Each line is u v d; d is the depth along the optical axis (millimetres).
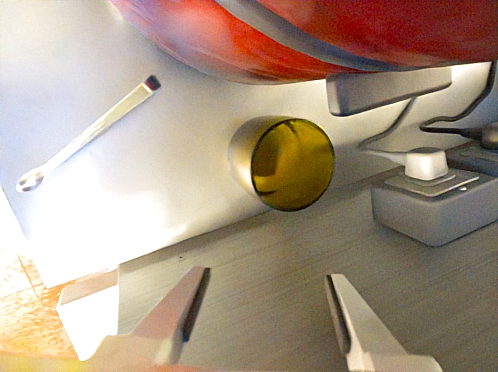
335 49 125
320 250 286
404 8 89
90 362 55
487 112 451
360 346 77
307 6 95
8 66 258
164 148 314
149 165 312
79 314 321
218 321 228
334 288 106
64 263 306
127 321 248
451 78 194
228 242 336
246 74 219
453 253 244
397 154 305
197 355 203
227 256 309
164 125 309
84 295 322
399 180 293
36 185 263
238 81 262
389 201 284
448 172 281
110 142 296
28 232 290
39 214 289
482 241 251
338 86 172
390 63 127
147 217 323
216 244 337
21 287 1082
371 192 304
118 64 284
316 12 96
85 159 292
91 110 285
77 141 264
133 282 300
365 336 80
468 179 265
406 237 277
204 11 136
